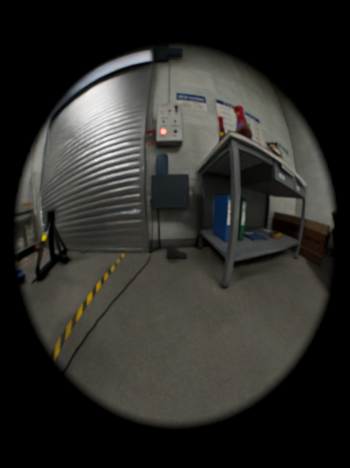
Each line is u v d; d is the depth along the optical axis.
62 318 0.225
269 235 0.797
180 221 1.137
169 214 1.111
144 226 1.037
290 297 0.308
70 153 0.713
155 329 0.351
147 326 0.361
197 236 1.192
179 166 0.990
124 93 0.598
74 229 0.976
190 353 0.254
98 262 0.840
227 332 0.306
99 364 0.151
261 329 0.255
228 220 0.690
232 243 0.486
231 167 0.416
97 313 0.359
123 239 1.065
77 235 1.000
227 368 0.172
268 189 0.675
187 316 0.415
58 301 0.295
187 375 0.179
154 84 0.619
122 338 0.285
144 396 0.103
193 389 0.131
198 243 1.168
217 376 0.157
